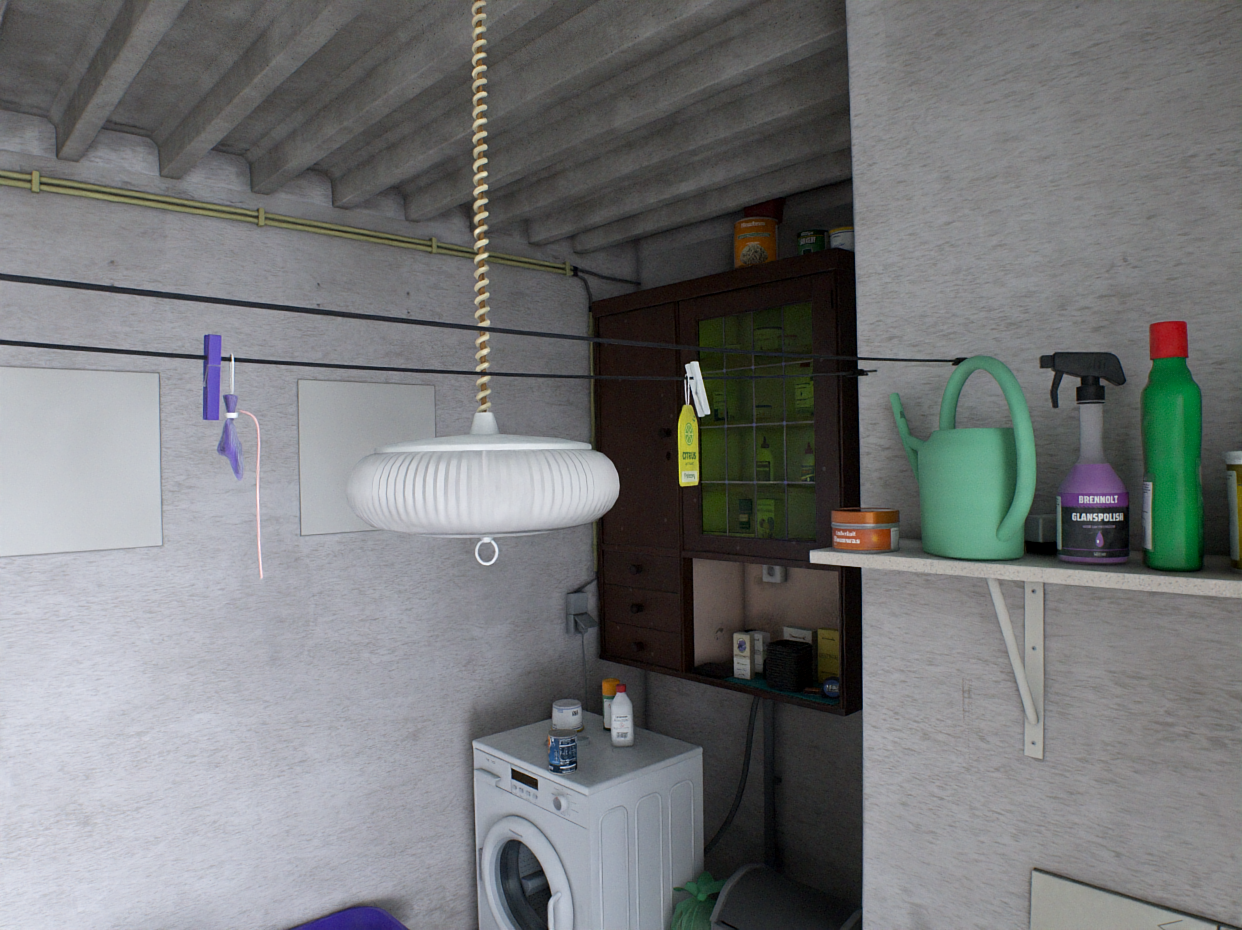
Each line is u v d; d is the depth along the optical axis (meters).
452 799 3.067
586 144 2.284
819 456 2.647
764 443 2.974
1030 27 1.220
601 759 2.624
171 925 2.402
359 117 2.056
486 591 3.182
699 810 2.708
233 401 0.711
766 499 2.882
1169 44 1.084
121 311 2.347
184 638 2.454
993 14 1.260
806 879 3.124
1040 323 1.225
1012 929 1.260
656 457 3.174
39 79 1.984
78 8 1.678
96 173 2.300
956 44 1.305
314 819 2.712
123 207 2.349
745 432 3.300
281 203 2.664
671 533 3.123
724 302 2.919
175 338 2.447
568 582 3.452
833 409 2.607
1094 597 1.175
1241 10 1.020
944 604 1.343
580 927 2.432
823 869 3.068
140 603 2.373
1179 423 0.917
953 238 1.320
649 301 3.167
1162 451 0.929
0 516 2.139
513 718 3.258
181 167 2.348
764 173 2.759
